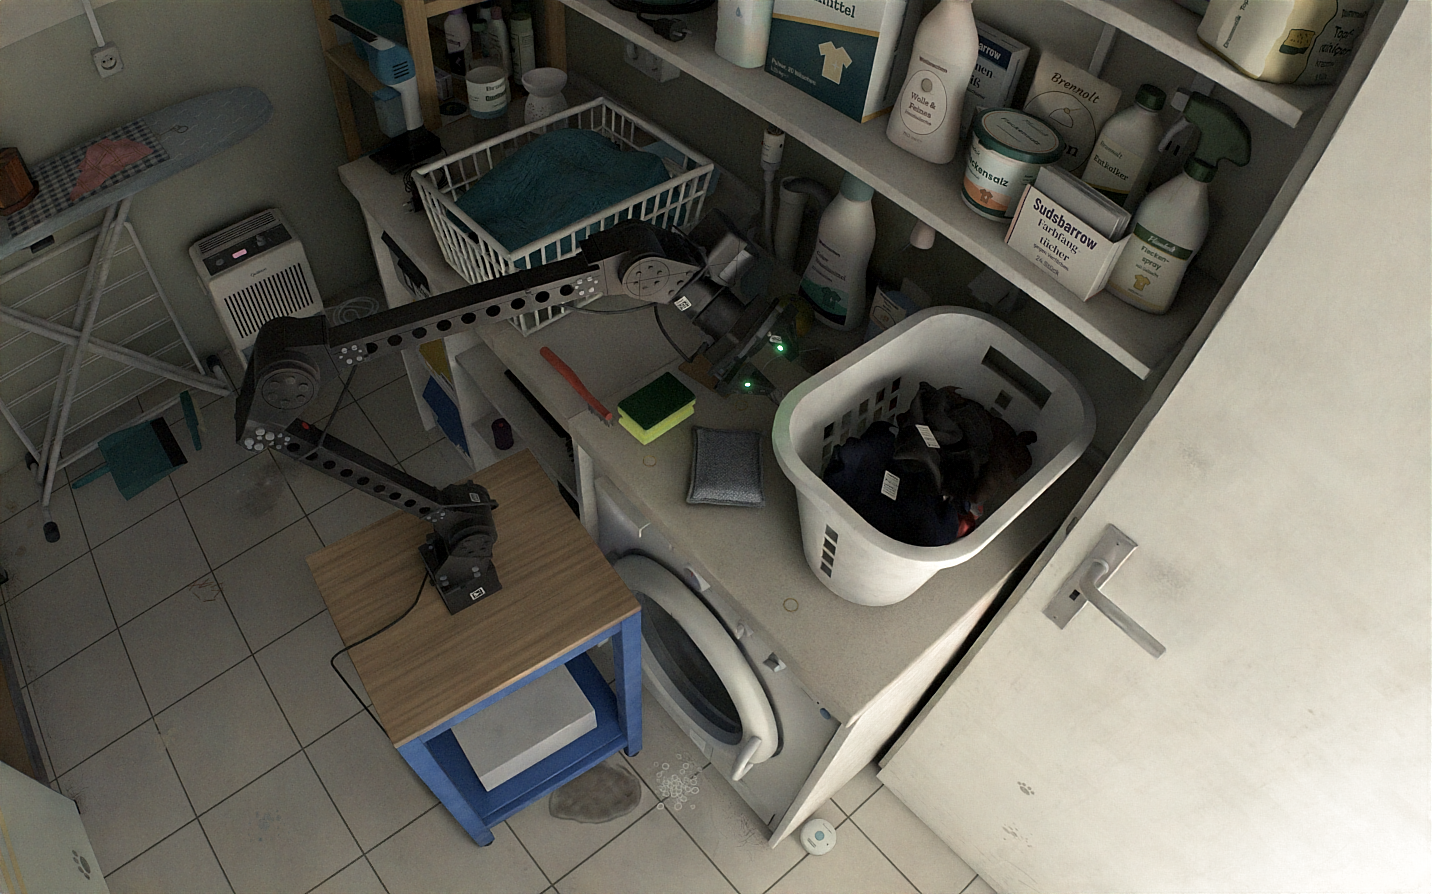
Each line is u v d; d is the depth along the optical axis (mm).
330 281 2611
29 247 1522
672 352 1337
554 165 1348
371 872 1604
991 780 1444
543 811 1728
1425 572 636
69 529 2021
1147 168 849
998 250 922
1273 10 543
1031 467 1088
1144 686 1017
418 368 2149
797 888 1668
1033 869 1495
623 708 1571
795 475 903
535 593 1247
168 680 1803
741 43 1119
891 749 1748
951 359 1136
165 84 1806
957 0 868
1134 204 899
